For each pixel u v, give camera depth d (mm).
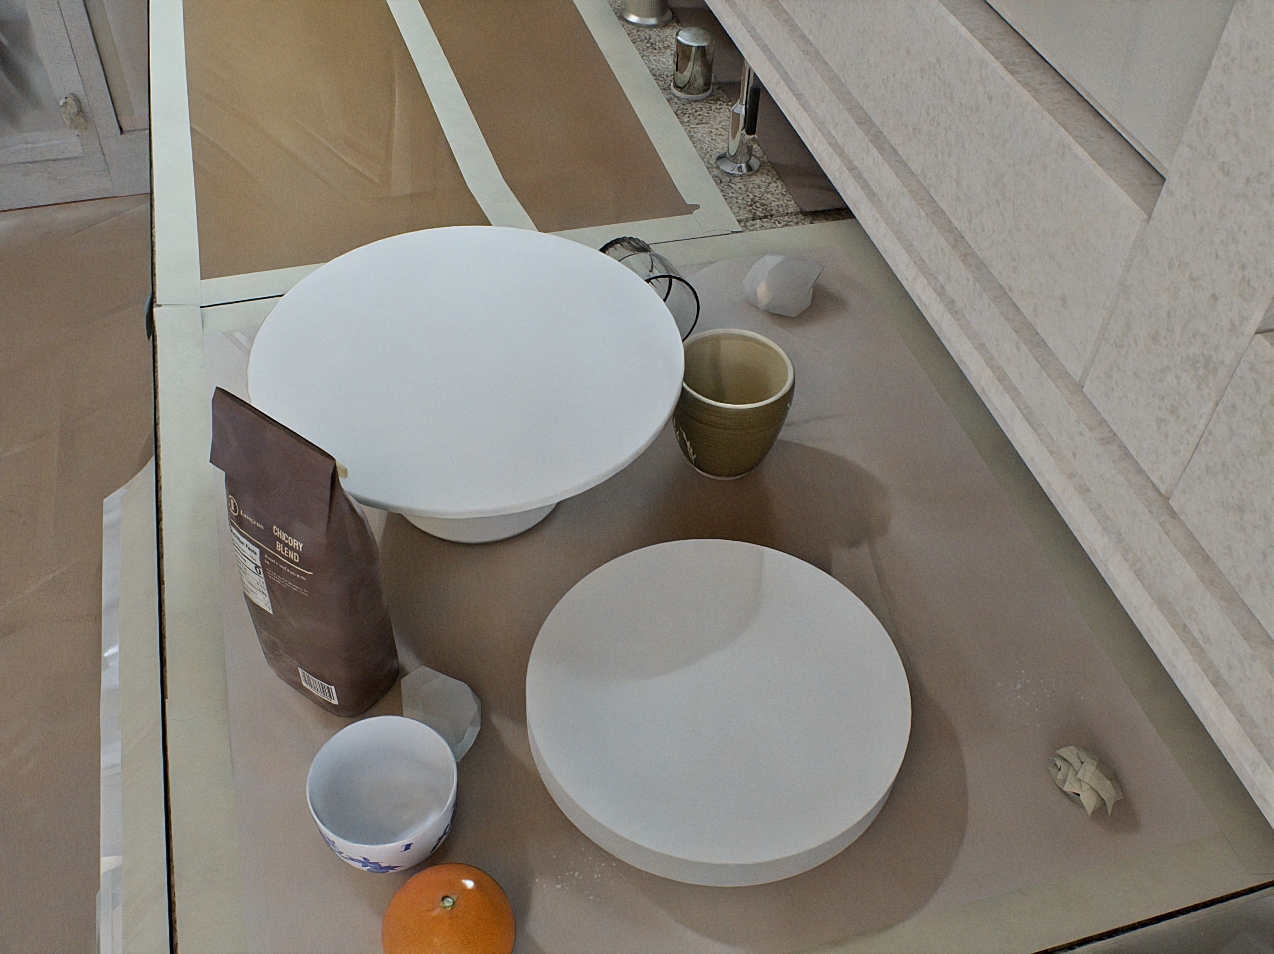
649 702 738
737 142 1172
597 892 683
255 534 662
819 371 995
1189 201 251
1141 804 735
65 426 2194
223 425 643
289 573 660
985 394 333
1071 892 694
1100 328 289
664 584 791
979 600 839
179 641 785
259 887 676
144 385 2276
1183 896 695
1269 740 253
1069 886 697
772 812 687
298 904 670
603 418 768
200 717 748
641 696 741
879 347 1019
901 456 931
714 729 727
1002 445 944
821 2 405
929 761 750
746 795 698
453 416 763
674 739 721
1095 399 296
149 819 777
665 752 715
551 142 1251
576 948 661
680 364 806
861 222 391
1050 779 745
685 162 1199
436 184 1194
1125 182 276
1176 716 779
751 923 675
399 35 1400
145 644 869
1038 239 307
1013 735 765
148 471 983
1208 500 262
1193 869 706
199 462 894
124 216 2639
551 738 701
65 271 2500
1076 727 771
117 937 729
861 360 1006
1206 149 244
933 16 337
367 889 678
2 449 2148
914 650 807
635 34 1381
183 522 854
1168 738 767
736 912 679
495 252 881
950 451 938
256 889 675
